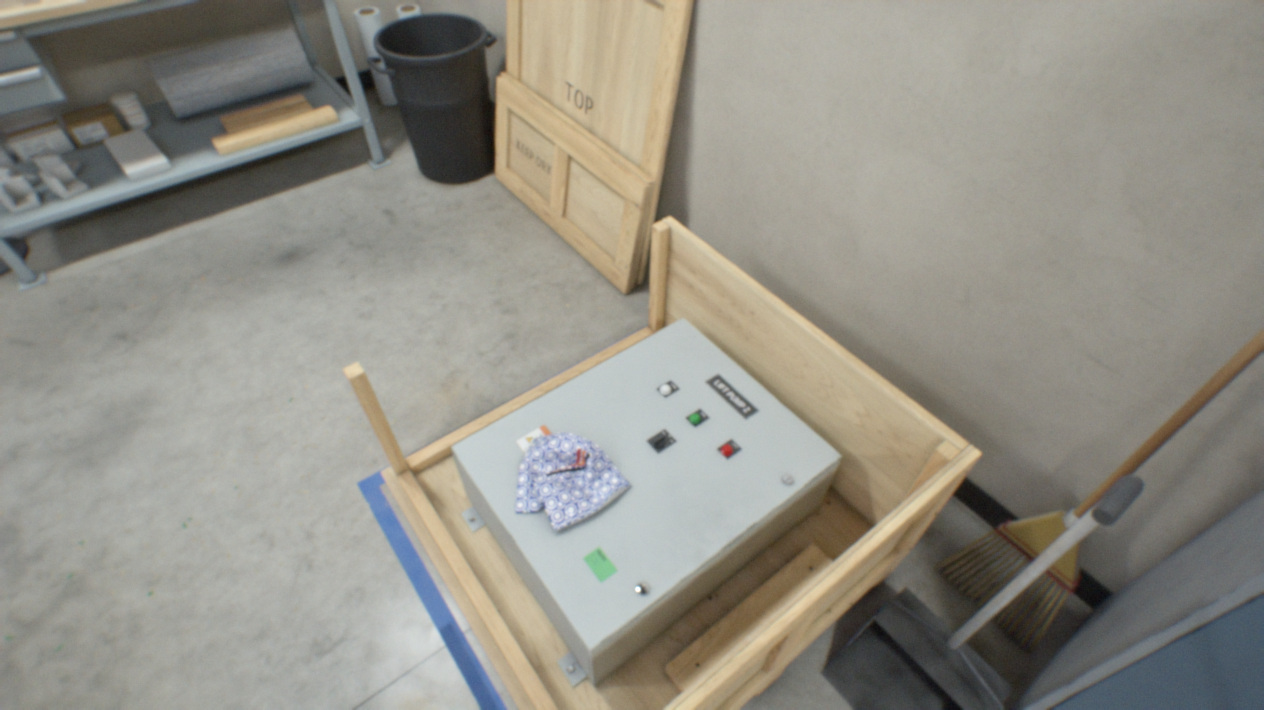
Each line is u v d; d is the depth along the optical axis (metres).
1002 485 1.789
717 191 2.203
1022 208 1.399
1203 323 1.223
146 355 2.292
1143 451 1.284
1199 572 1.155
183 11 2.922
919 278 1.698
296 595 1.732
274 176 3.040
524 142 2.774
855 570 1.257
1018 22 1.244
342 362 2.280
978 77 1.349
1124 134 1.188
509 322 2.419
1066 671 1.384
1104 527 1.592
